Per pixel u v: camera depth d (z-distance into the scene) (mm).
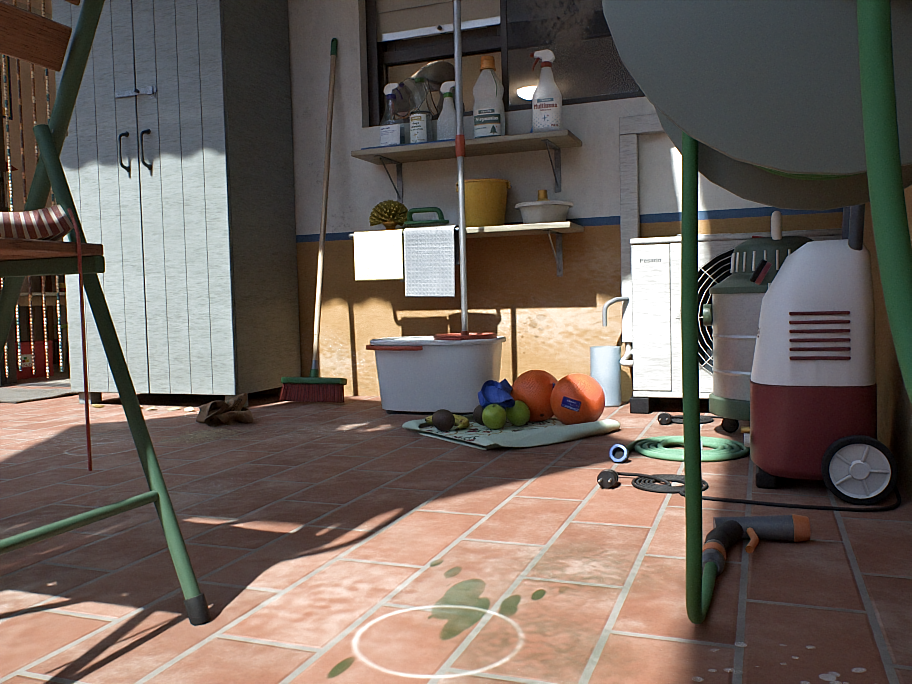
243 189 2917
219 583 1084
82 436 2361
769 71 556
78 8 3017
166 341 2960
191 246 2897
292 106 3234
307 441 2178
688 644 859
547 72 2665
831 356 1426
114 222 3014
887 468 1378
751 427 1547
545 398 2254
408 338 2859
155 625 947
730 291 2010
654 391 2522
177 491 1629
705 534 1248
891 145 417
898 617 915
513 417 2224
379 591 1039
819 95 546
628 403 2775
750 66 561
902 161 531
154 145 2929
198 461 1937
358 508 1458
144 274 2986
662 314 2497
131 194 2978
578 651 849
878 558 1117
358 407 2851
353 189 3159
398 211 2916
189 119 2869
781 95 555
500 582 1060
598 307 2846
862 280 1430
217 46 2811
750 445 1582
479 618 942
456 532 1293
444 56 3134
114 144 2993
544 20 2994
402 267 2798
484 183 2766
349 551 1209
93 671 831
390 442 2130
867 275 1437
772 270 1989
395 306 3123
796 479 1596
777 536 1190
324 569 1130
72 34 3034
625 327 2773
